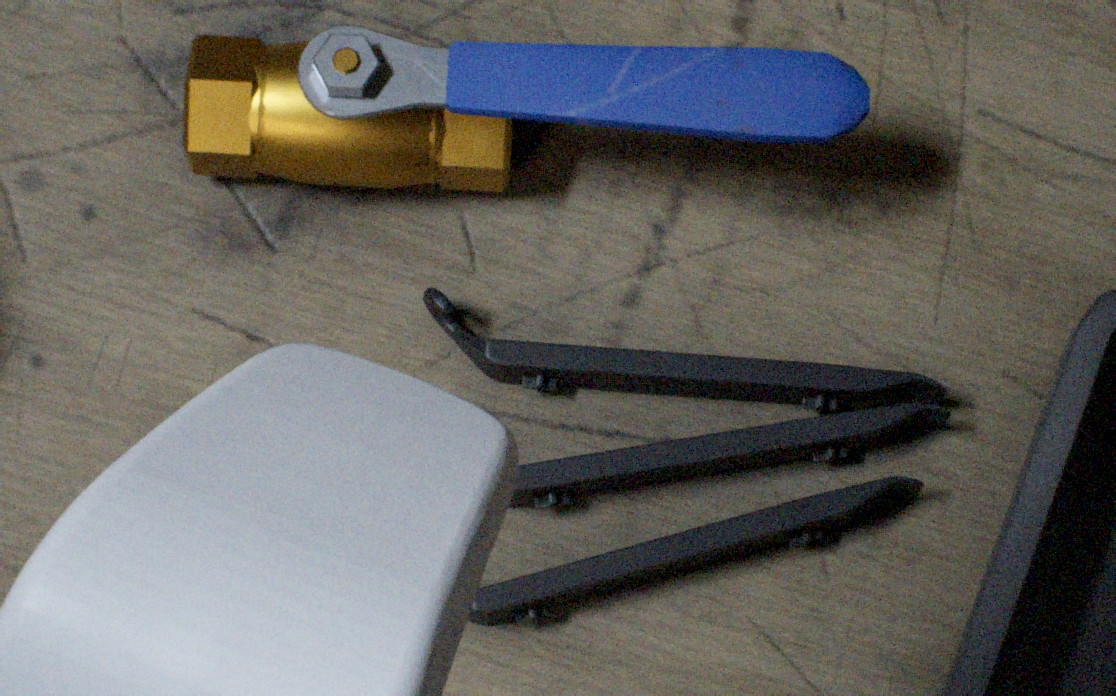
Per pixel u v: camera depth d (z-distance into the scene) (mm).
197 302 645
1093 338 621
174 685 324
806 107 620
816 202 663
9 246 645
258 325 644
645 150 663
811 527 630
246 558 331
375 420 362
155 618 325
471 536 346
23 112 655
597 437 643
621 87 618
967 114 672
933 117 671
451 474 356
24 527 628
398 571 335
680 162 663
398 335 646
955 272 660
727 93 619
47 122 654
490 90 616
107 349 640
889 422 632
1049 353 656
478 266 652
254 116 629
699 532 622
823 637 634
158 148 655
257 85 628
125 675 325
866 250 660
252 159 635
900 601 637
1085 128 673
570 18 671
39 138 653
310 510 340
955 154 669
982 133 671
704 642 631
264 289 647
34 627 326
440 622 332
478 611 614
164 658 324
